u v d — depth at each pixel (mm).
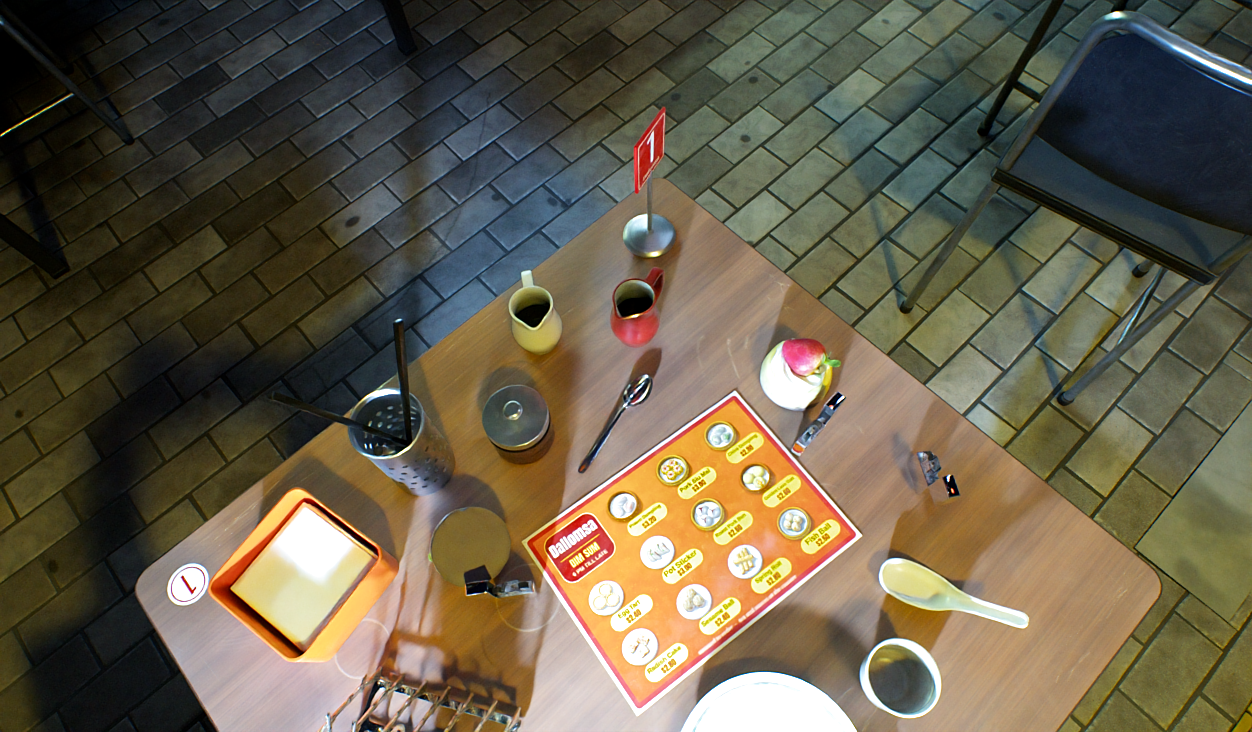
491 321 889
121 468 1633
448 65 2131
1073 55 1042
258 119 2068
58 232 1926
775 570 749
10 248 1908
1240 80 898
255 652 736
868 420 815
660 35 2149
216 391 1707
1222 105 942
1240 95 917
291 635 692
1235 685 1361
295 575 716
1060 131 1154
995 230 1809
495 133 2010
